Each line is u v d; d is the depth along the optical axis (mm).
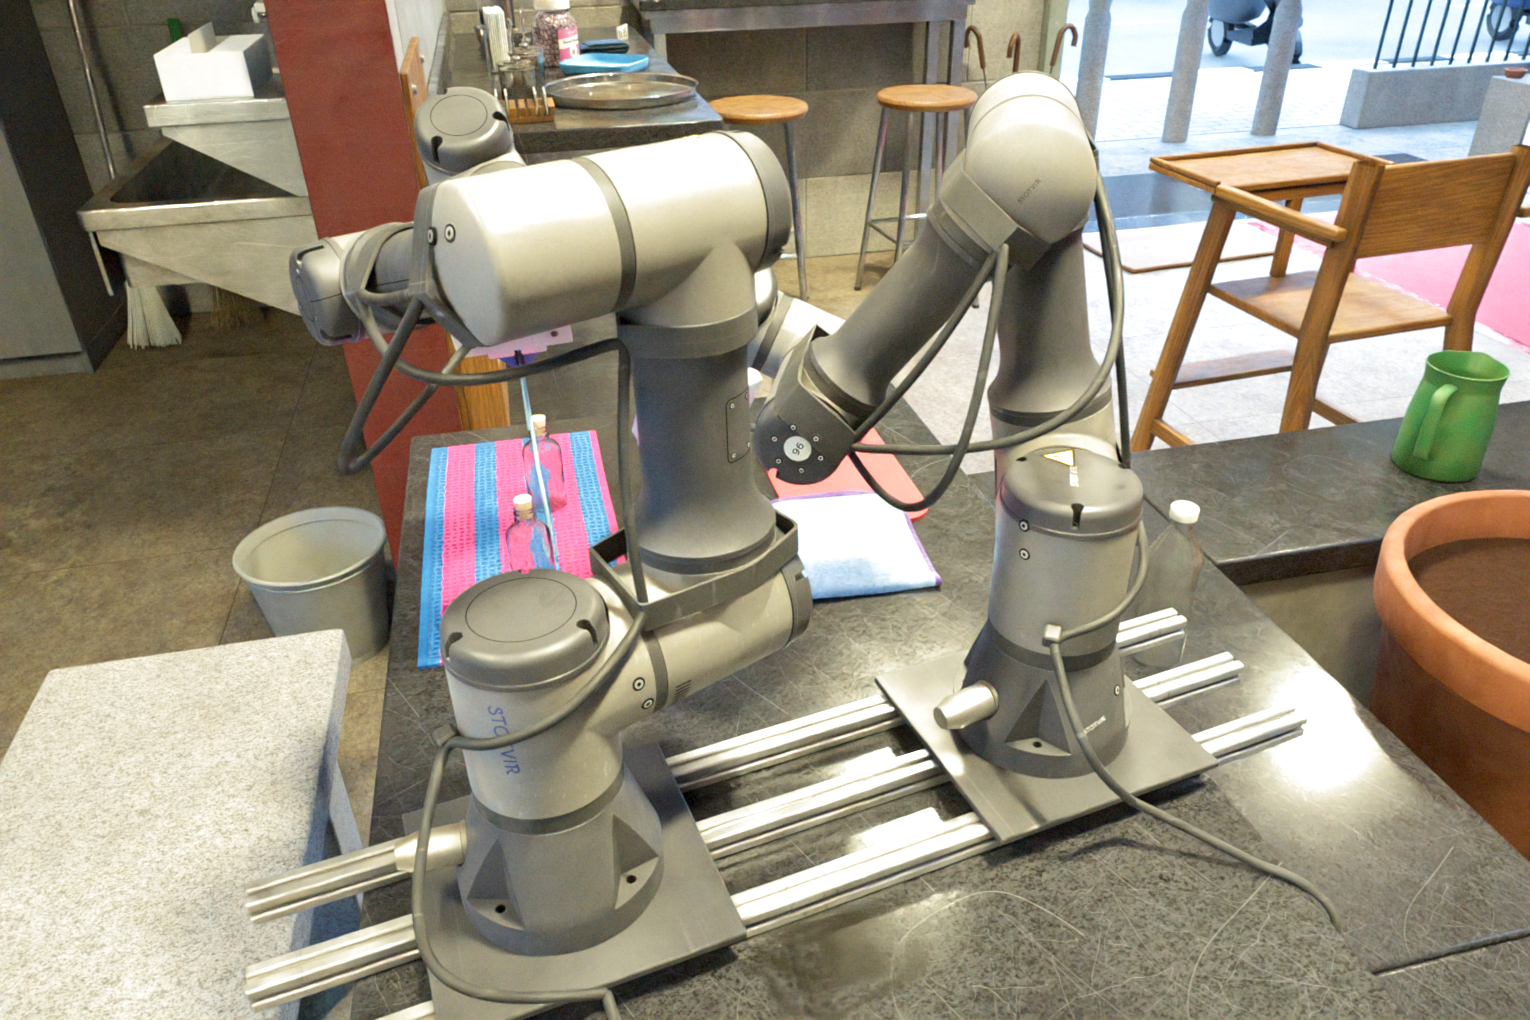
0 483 2730
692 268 531
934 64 3850
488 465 1211
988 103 686
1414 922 1022
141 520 2564
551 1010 637
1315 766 1198
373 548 2144
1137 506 683
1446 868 1075
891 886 710
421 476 1197
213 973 993
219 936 1028
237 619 2220
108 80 3361
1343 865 1080
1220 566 1546
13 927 1040
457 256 472
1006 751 756
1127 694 796
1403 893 1050
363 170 1555
